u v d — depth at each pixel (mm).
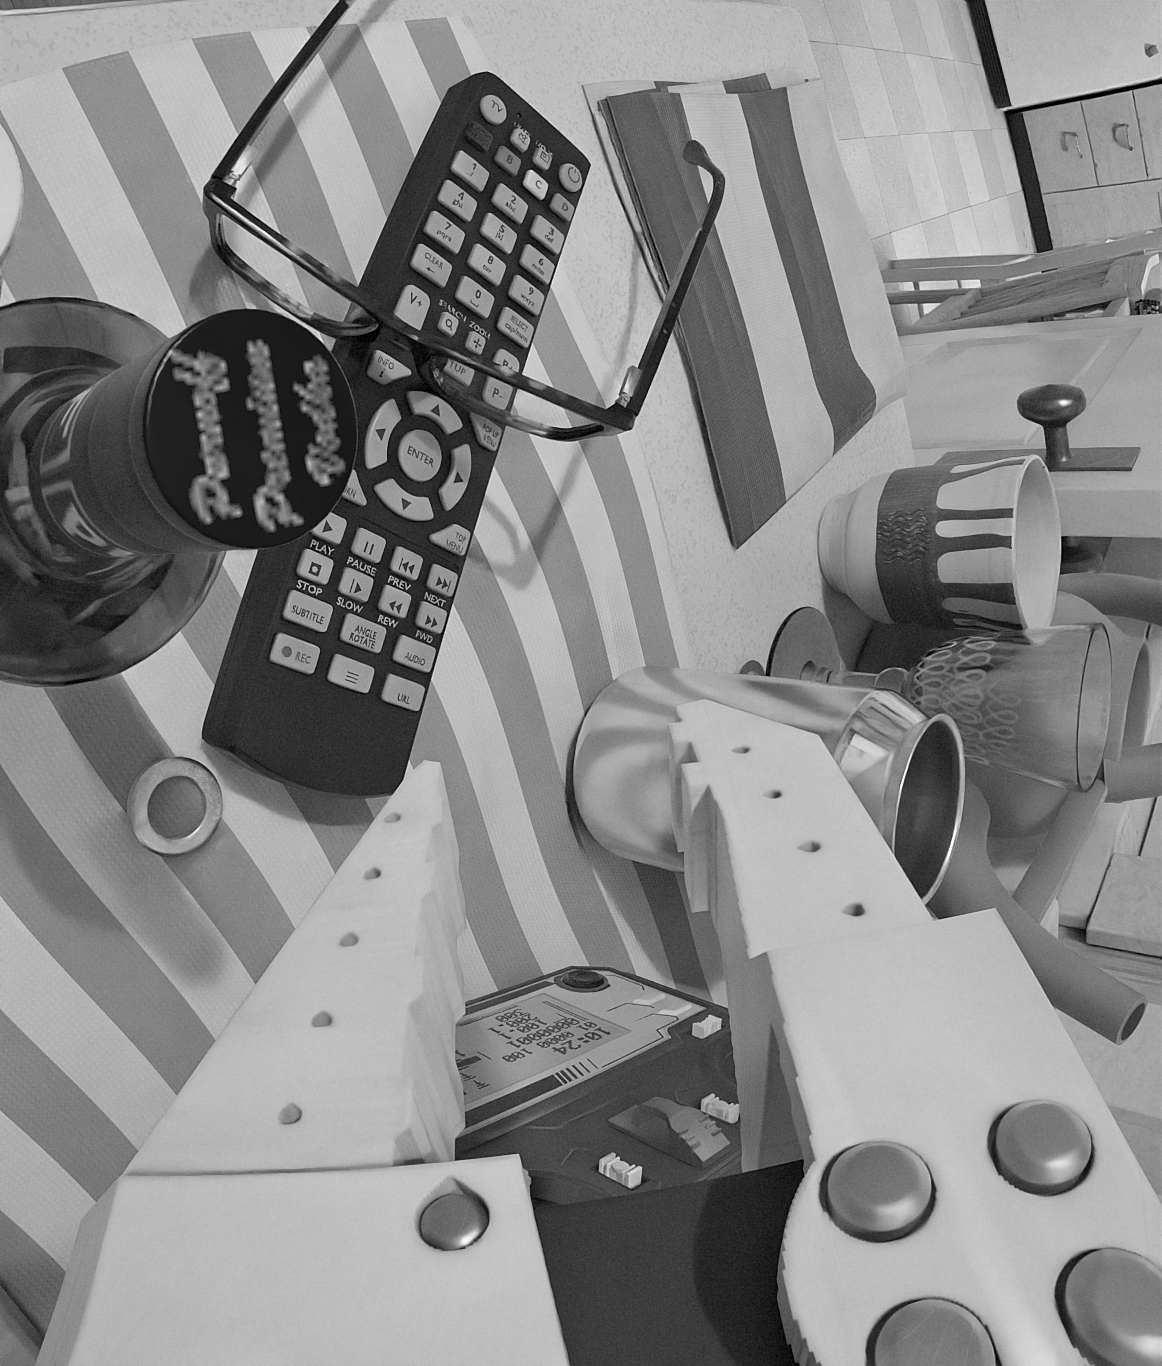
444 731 259
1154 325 984
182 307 192
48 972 177
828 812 88
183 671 201
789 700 252
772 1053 59
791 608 397
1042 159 3436
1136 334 1005
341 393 55
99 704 186
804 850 84
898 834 276
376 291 210
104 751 187
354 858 91
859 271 418
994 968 54
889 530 373
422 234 214
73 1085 180
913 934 58
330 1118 60
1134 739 420
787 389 378
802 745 101
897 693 249
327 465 54
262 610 195
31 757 174
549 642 288
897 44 2581
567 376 285
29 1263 169
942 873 253
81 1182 180
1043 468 366
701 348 329
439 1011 79
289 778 199
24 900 173
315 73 207
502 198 229
